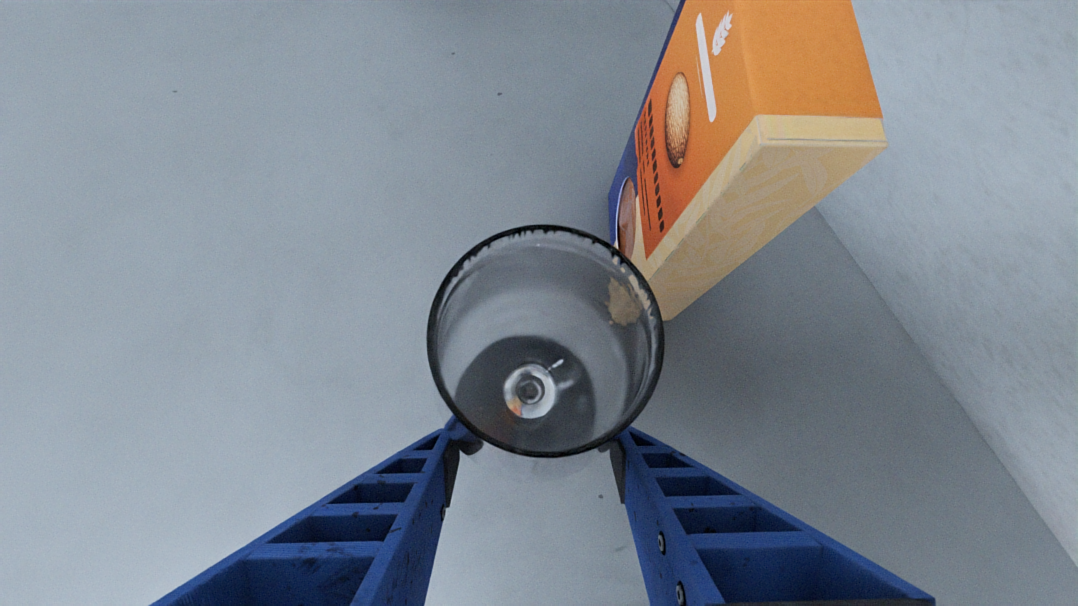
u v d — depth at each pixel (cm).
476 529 18.9
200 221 22.2
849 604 6.3
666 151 14.2
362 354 20.7
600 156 24.4
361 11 26.5
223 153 23.3
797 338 22.0
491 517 19.1
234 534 18.4
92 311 20.7
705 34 11.4
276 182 23.0
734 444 20.4
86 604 17.5
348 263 22.0
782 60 9.5
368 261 22.0
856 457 20.5
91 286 21.0
